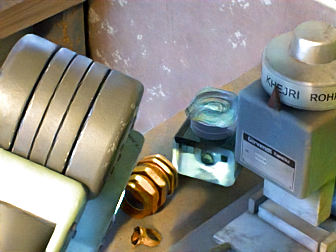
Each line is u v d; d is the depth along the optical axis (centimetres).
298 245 91.4
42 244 48.9
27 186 47.9
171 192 99.6
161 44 136.9
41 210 47.5
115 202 59.0
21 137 48.3
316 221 88.4
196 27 129.8
